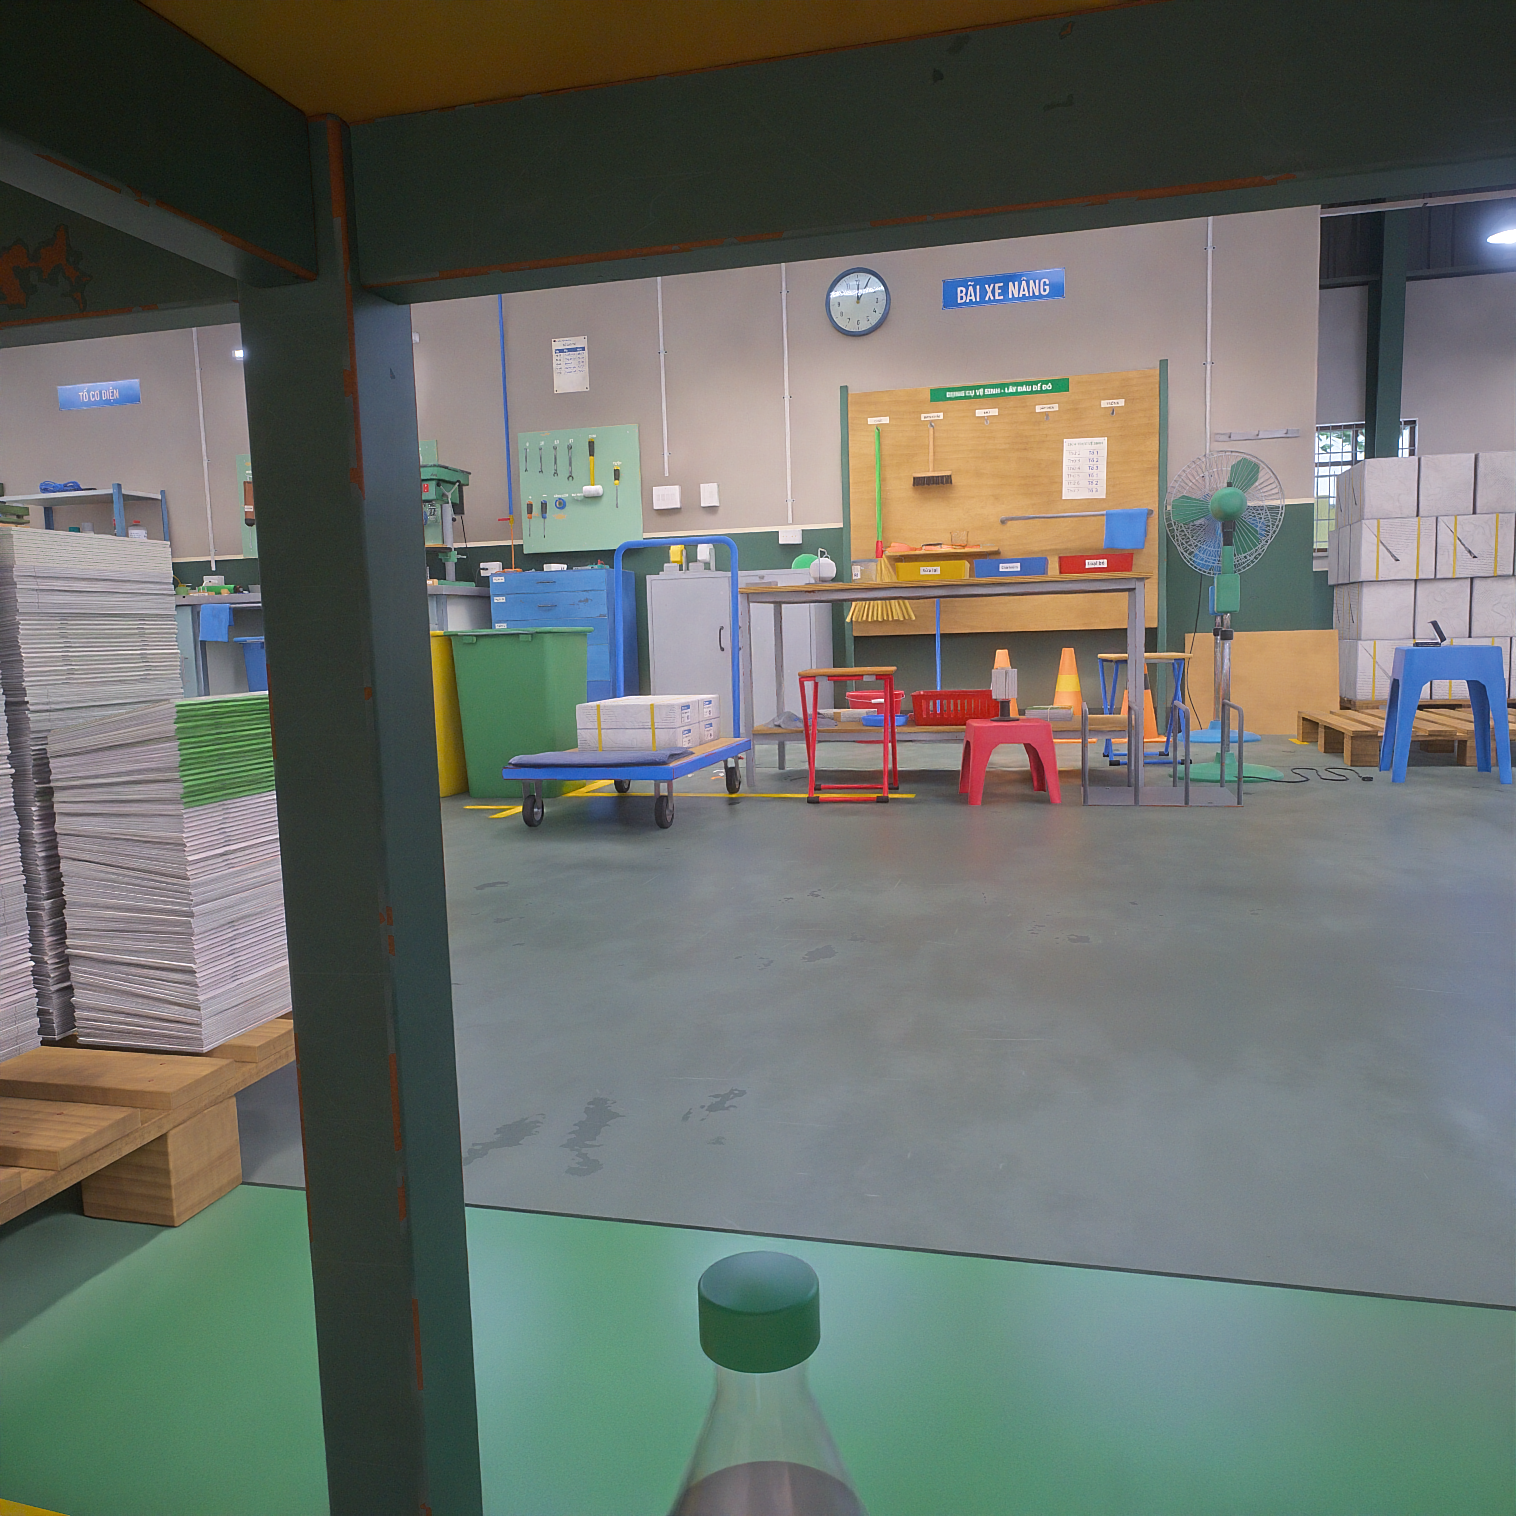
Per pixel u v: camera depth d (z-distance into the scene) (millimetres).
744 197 340
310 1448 854
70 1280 1094
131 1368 956
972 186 324
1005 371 6137
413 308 6900
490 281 370
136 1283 1085
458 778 4547
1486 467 5914
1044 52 316
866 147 330
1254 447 5889
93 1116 1119
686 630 6225
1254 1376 904
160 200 301
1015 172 321
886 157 329
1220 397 5902
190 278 386
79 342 7478
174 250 333
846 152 331
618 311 6603
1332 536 6695
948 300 6163
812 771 4062
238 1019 1340
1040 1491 790
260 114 339
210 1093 1235
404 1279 400
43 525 7701
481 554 6971
